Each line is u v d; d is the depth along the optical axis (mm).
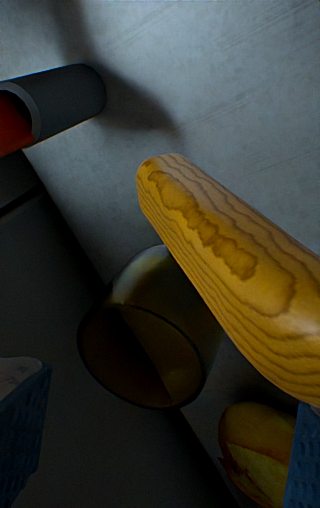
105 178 284
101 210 298
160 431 388
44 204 339
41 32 250
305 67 214
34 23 249
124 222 297
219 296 72
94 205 298
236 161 249
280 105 227
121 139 267
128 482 337
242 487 317
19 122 198
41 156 293
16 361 88
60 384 305
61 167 292
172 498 377
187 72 234
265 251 67
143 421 372
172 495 378
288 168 241
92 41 243
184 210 88
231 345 319
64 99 214
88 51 247
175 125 251
